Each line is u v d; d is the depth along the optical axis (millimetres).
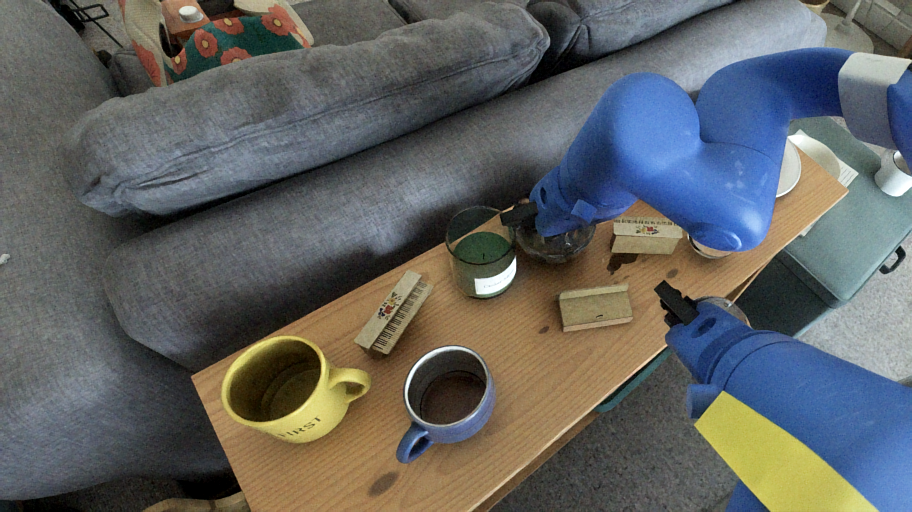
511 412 543
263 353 457
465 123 679
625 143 308
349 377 456
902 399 166
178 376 577
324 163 606
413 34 652
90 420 527
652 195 337
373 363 544
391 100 606
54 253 575
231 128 503
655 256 692
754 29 951
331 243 564
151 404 570
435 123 677
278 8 950
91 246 600
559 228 491
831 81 328
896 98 278
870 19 2409
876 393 169
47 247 576
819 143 1155
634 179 330
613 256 679
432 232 663
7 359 499
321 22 1125
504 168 676
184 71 740
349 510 468
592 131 329
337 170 602
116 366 527
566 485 1082
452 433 456
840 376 189
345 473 483
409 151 635
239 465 471
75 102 747
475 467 507
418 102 621
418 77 617
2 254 557
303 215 561
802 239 1082
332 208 572
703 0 906
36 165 637
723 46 907
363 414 515
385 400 526
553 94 746
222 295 510
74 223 610
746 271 707
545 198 460
